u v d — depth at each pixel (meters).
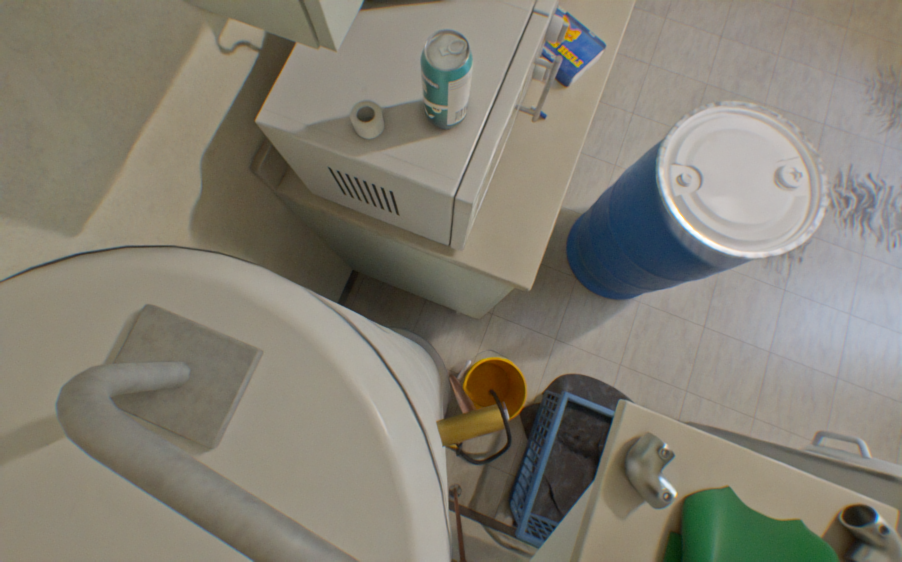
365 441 0.253
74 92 0.419
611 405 1.621
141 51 0.470
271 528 0.147
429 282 1.180
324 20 0.295
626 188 1.193
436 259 0.854
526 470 1.470
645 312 1.700
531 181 0.835
